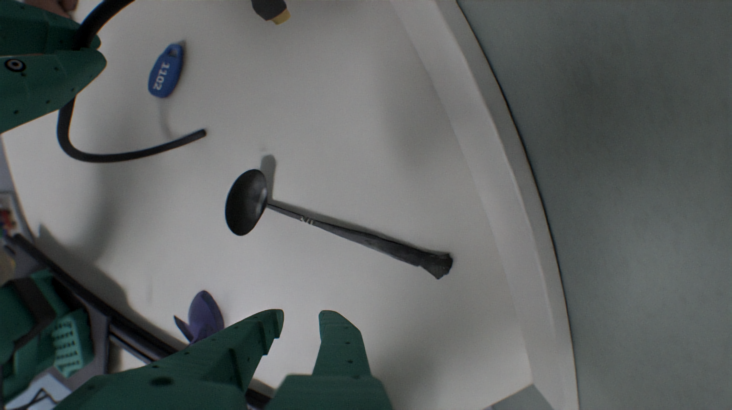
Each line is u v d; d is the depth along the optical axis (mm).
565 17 74
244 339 76
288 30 182
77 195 193
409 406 227
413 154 197
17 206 993
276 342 215
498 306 215
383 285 210
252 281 207
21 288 124
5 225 959
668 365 77
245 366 74
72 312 171
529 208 143
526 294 181
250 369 77
